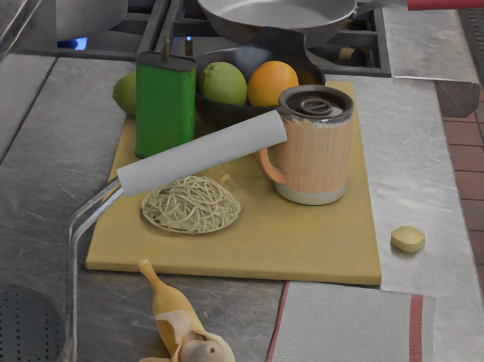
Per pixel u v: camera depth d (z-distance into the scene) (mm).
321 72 1366
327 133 1171
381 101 1487
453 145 3308
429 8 1644
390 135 1397
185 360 925
